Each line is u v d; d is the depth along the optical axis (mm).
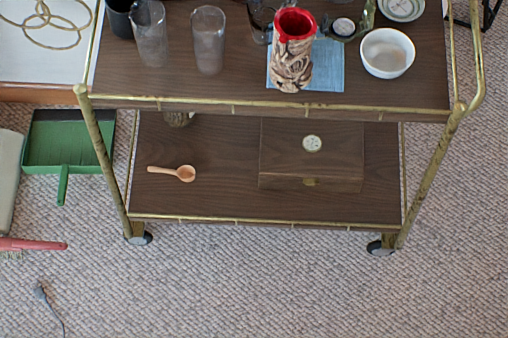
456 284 2180
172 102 1549
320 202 2061
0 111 2393
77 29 1979
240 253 2207
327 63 1596
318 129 2054
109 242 2213
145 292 2151
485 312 2147
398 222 2041
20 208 2253
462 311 2146
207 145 2129
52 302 2133
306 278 2178
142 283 2162
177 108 1546
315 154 2021
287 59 1468
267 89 1567
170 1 1658
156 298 2144
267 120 2063
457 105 1485
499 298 2165
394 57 1597
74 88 1485
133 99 1508
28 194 2273
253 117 2170
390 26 1642
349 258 2207
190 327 2111
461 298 2163
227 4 1658
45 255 2192
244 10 1652
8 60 2240
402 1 1661
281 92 1564
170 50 1603
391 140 2148
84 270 2175
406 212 2010
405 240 2235
